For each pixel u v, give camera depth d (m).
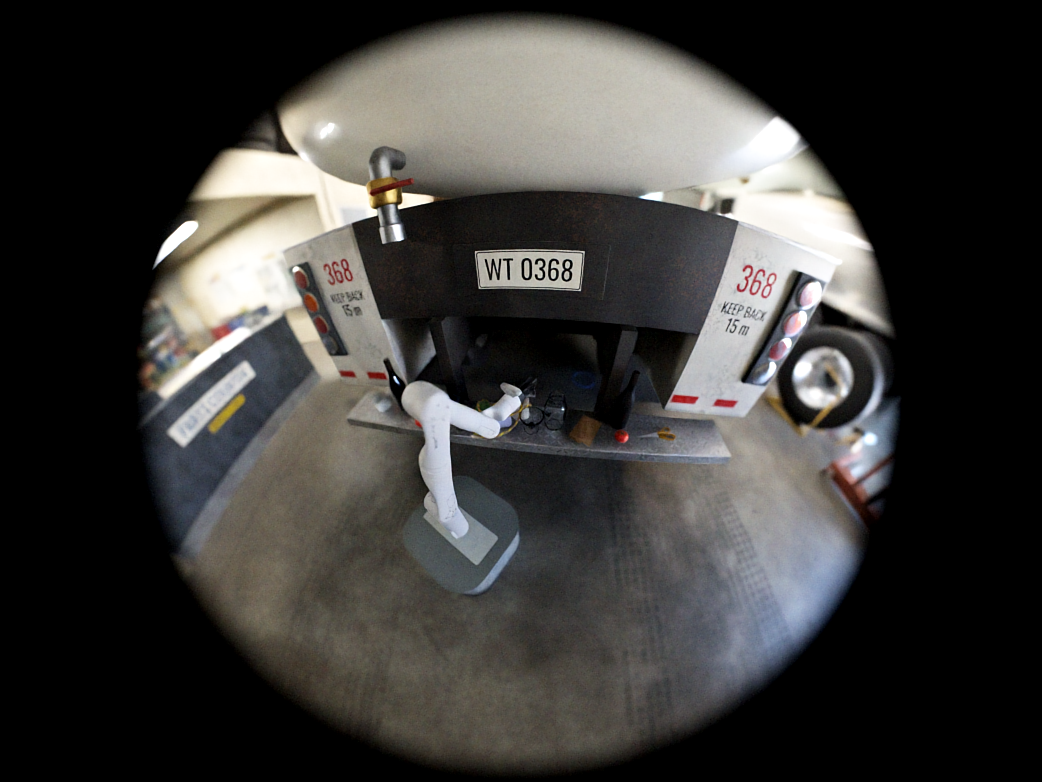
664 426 0.968
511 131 0.456
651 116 0.360
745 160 0.381
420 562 0.802
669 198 10.353
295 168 1.433
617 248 0.602
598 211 0.542
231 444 1.225
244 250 2.120
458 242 0.663
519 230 0.617
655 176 0.511
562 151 0.485
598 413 1.019
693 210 0.471
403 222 0.627
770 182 5.356
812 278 0.439
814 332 1.300
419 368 1.276
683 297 0.651
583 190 0.607
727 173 0.439
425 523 0.935
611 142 0.441
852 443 1.150
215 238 1.839
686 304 0.663
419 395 0.479
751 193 2.739
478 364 2.242
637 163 0.479
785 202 2.043
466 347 1.135
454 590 0.726
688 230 0.513
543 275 0.691
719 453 0.824
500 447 0.982
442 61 0.307
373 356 1.061
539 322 1.199
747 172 0.416
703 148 0.384
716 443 0.866
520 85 0.354
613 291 0.695
